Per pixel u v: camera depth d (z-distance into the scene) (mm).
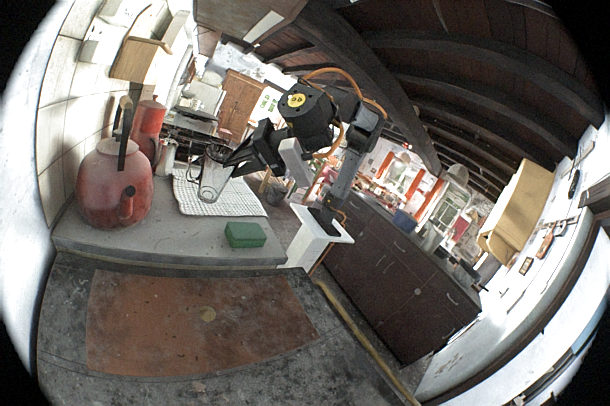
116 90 266
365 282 1520
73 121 132
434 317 987
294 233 2351
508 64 452
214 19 559
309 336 314
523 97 621
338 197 657
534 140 841
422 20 834
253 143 305
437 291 1030
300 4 427
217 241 396
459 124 2184
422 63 1502
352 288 1608
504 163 1651
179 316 223
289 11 437
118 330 133
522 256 928
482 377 420
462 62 991
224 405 137
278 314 334
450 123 2403
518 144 1100
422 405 633
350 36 1407
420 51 1311
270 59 3748
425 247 1201
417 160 5586
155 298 221
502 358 378
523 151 1053
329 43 1473
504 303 772
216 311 272
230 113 4366
